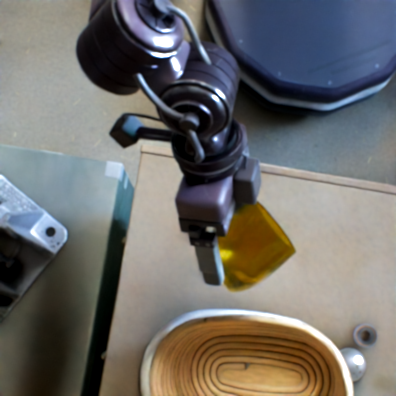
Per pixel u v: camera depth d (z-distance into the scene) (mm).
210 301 1019
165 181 1039
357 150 1963
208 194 702
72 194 1398
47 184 1400
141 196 1036
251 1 1740
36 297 1373
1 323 1367
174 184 1038
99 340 1509
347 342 1014
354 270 1026
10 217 1204
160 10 602
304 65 1722
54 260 1382
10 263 1274
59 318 1369
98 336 1479
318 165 1957
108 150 1957
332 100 1727
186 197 704
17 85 1976
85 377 1376
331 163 1958
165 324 1014
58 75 1981
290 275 1024
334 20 1736
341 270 1026
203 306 1018
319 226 1033
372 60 1725
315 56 1725
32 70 1982
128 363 1007
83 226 1390
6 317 1368
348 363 968
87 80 1980
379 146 1965
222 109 638
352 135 1968
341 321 1017
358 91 1731
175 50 620
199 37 1997
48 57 1986
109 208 1395
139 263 1024
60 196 1397
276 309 1018
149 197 1036
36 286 1376
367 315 1018
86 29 633
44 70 1982
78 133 1962
